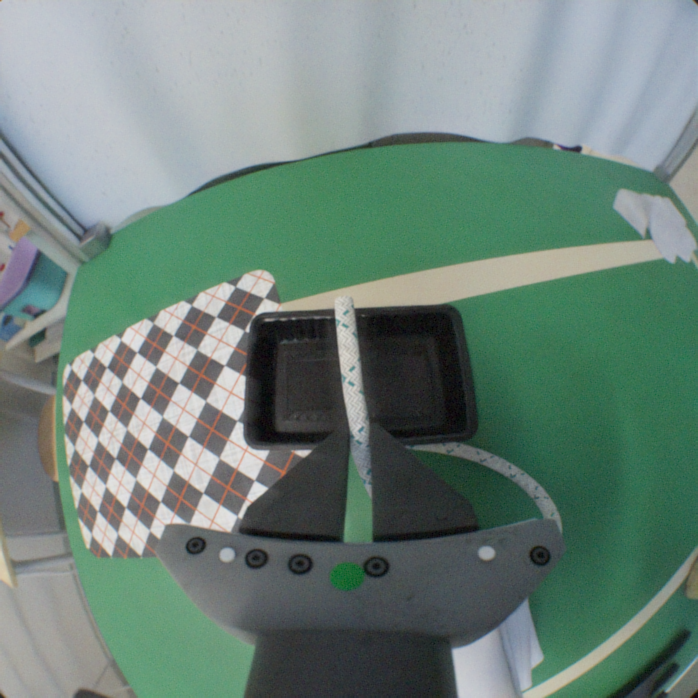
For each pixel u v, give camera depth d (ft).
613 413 0.698
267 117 0.927
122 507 0.672
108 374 0.838
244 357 0.831
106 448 0.743
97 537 0.624
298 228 0.999
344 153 1.161
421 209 1.007
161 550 0.225
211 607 0.171
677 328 0.774
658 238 0.949
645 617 0.336
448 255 0.927
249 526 0.291
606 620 0.407
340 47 0.693
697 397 0.648
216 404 0.786
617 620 0.388
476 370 0.788
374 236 0.967
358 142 1.169
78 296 0.998
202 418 0.773
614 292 0.853
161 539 0.242
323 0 0.482
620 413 0.694
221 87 0.743
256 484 0.705
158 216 1.113
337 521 0.304
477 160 1.127
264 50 0.627
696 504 0.474
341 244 0.961
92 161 0.769
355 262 0.932
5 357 2.443
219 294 0.914
